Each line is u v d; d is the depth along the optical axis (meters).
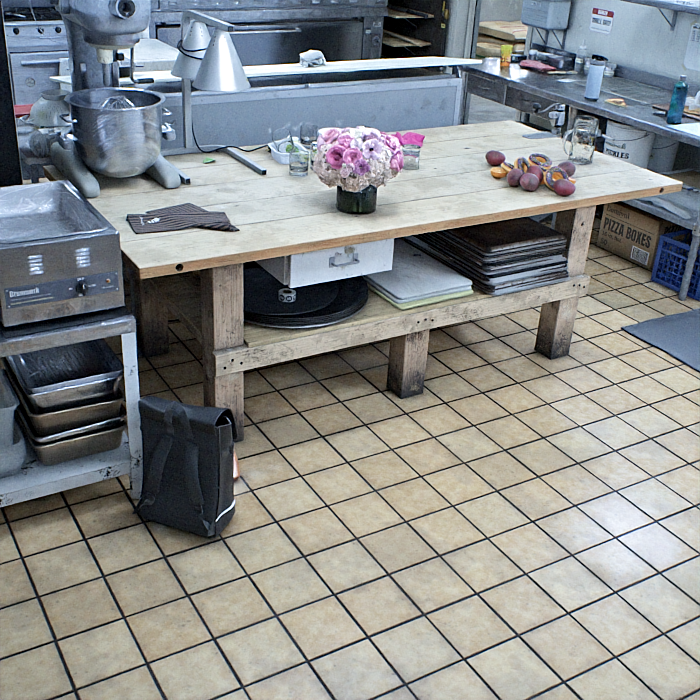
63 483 3.005
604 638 2.716
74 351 3.232
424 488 3.337
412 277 3.853
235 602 2.770
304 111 4.384
